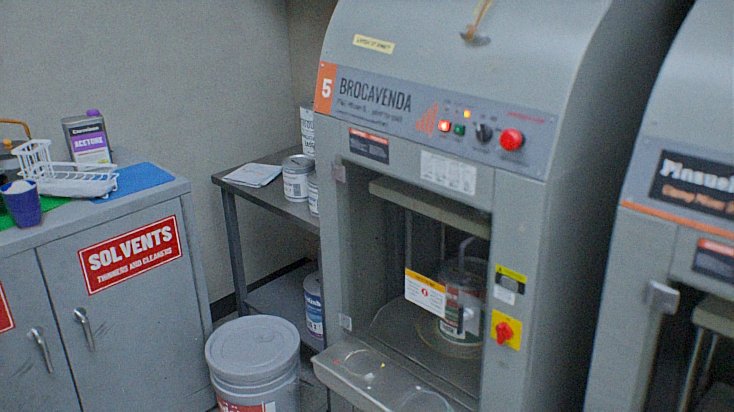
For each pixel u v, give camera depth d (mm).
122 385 1987
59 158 2096
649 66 1391
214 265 2692
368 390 1650
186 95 2356
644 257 1114
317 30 2467
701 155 1018
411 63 1408
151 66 2226
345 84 1546
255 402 2001
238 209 2693
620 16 1217
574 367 1638
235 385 1970
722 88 1005
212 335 2105
